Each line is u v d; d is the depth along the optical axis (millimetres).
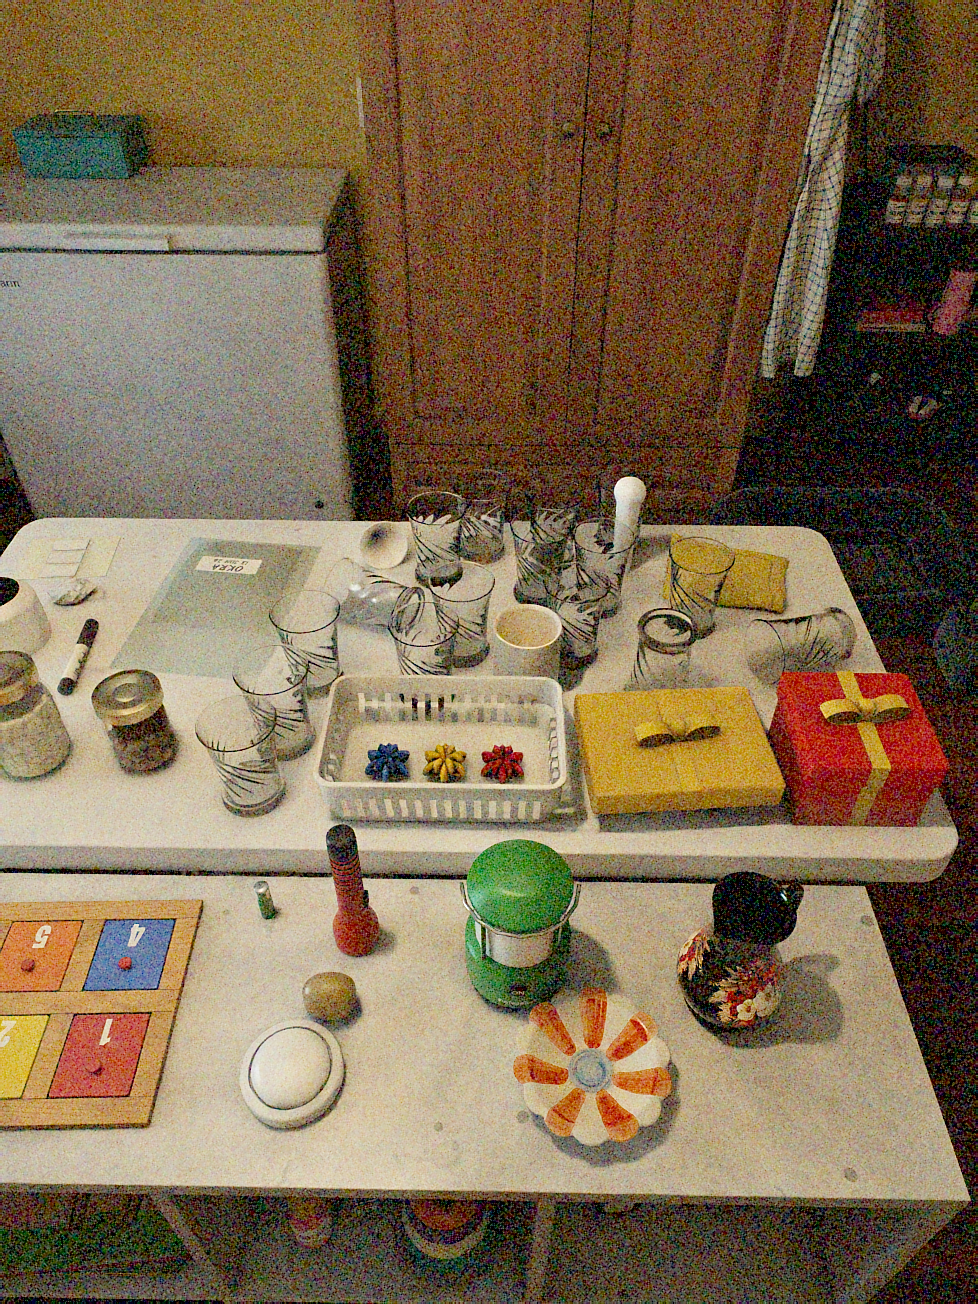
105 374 2358
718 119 1978
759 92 1944
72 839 966
